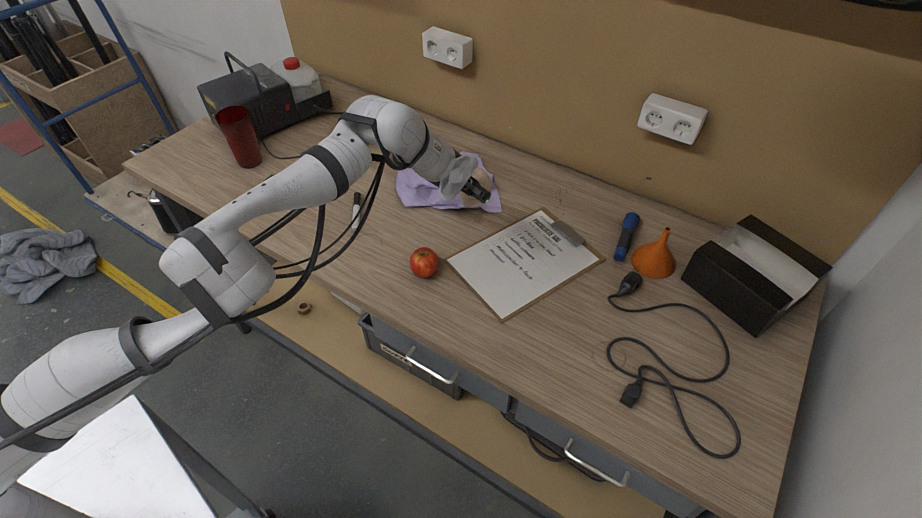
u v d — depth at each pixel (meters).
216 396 1.904
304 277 0.686
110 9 2.292
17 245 2.309
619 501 1.489
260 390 1.922
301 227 1.254
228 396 1.904
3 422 0.530
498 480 1.546
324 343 1.839
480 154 1.453
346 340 1.848
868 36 0.869
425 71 1.477
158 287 2.244
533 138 1.417
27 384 0.538
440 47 1.330
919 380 0.749
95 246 2.404
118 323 2.117
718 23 0.982
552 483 1.522
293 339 1.849
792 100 0.998
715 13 0.973
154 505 0.828
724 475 0.866
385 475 1.719
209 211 1.289
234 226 0.580
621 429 0.919
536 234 1.237
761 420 0.932
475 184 0.921
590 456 1.016
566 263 1.175
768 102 1.024
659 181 1.283
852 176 1.027
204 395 1.906
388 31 1.455
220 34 1.945
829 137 1.004
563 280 1.142
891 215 1.045
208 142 1.482
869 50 0.881
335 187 0.661
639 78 1.139
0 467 0.544
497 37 1.271
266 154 1.446
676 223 1.272
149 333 0.576
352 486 1.694
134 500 0.833
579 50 1.174
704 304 1.106
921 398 0.723
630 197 1.335
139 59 2.397
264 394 1.911
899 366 0.822
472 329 1.059
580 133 1.321
